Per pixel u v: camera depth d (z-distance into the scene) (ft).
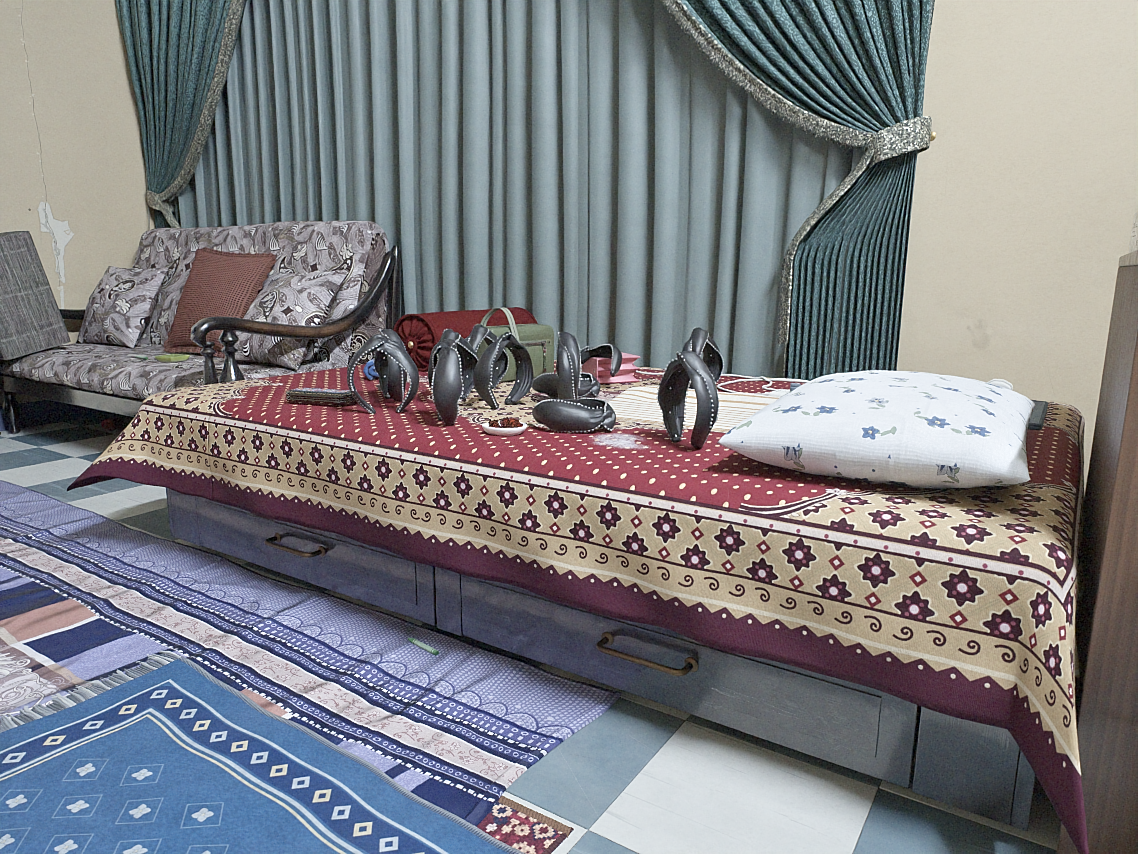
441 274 9.686
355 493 4.816
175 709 4.145
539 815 3.379
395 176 9.979
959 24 6.392
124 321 10.884
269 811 3.388
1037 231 6.333
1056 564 2.832
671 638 3.922
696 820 3.370
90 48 11.612
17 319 10.089
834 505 3.313
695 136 7.525
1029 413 4.285
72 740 3.866
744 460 4.063
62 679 4.461
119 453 6.108
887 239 6.623
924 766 3.334
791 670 3.596
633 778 3.650
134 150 12.309
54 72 11.254
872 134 6.412
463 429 4.816
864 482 3.663
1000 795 3.181
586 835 3.277
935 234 6.749
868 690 3.408
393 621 5.227
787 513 3.347
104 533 6.903
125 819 3.320
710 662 3.819
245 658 4.723
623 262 8.103
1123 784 2.850
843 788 3.582
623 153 7.884
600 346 6.677
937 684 3.029
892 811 3.431
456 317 7.666
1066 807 2.560
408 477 4.531
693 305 7.842
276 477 5.275
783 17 6.598
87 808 3.387
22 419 11.392
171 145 11.854
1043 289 6.378
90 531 6.965
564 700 4.279
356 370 7.538
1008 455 3.164
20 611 5.331
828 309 6.936
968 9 6.340
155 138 12.103
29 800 3.435
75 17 11.398
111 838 3.210
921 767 3.342
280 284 9.214
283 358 8.632
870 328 6.787
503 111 8.729
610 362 6.744
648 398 5.803
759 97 7.065
